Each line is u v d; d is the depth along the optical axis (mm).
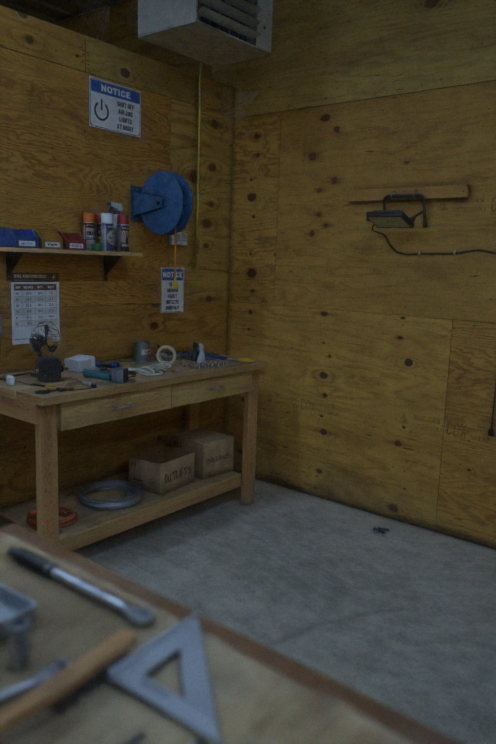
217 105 4193
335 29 3788
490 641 2643
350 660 2484
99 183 3558
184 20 3173
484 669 2457
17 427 3357
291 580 3095
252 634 2636
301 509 3995
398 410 3793
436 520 3718
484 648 2593
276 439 4387
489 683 2375
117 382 3092
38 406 2778
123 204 3705
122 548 3378
